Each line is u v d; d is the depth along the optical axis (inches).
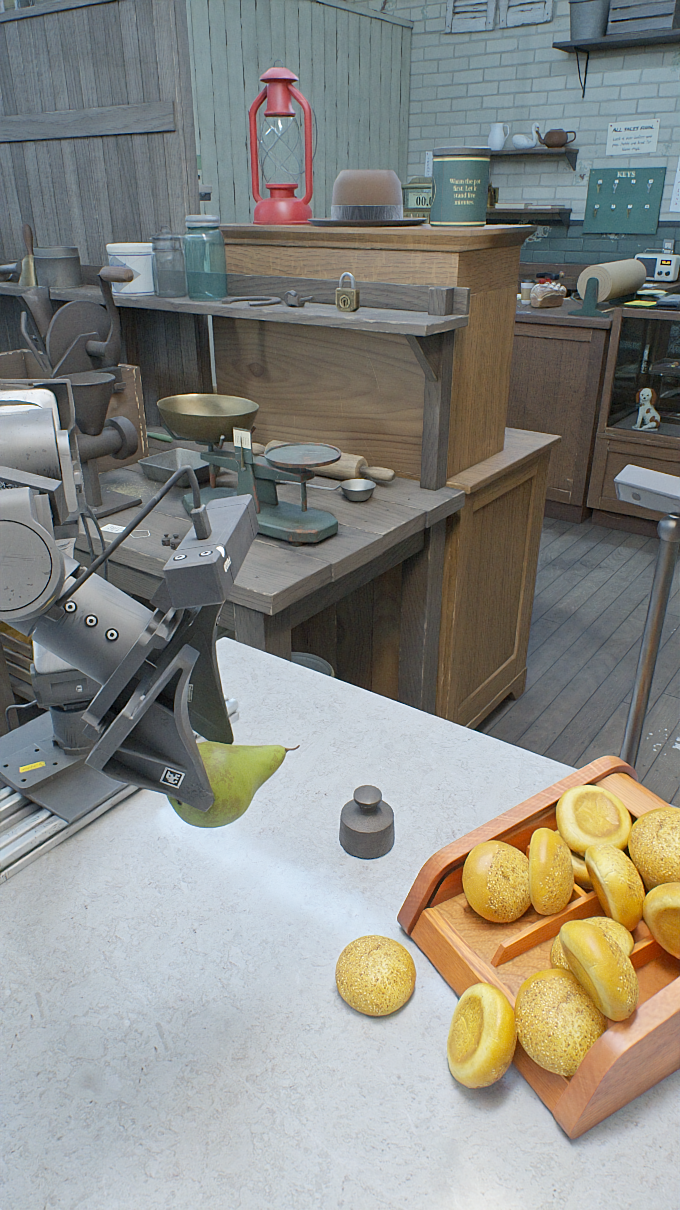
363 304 68.59
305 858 34.83
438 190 68.31
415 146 223.14
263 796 38.45
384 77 208.57
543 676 102.80
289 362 77.71
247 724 43.71
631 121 190.57
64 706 37.57
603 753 88.55
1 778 37.45
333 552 57.79
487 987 26.17
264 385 80.56
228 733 23.52
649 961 28.65
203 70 163.12
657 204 193.00
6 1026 27.82
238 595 53.44
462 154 66.26
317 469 72.57
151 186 80.21
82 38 78.57
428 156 221.75
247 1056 26.81
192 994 28.91
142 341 88.79
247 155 178.28
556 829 33.01
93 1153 24.11
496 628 87.95
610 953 24.09
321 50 188.07
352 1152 24.11
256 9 169.85
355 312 65.48
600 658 106.74
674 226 193.46
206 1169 23.70
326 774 39.90
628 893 27.55
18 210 92.94
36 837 34.45
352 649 86.65
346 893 33.07
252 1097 25.59
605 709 96.13
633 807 31.75
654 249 193.37
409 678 77.12
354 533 61.04
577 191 203.13
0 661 82.86
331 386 75.84
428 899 30.56
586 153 198.79
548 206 200.15
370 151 211.76
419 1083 25.97
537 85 199.72
